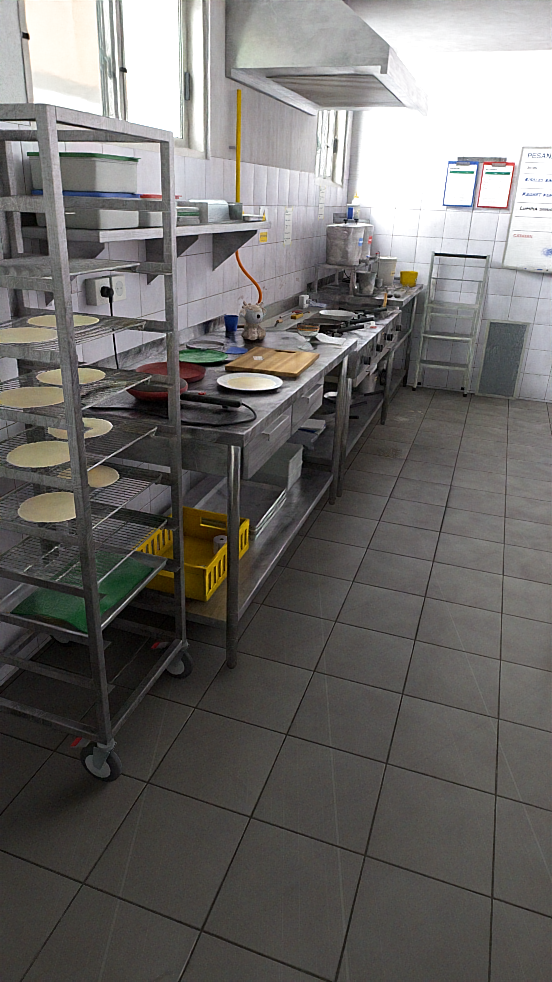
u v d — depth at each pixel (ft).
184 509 8.354
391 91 10.470
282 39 8.774
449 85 15.326
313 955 4.414
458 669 7.207
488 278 16.649
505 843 5.249
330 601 8.340
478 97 15.226
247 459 6.182
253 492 9.532
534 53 14.552
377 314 12.973
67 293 3.923
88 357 7.204
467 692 6.871
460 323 17.294
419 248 16.918
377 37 8.402
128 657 7.190
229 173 9.886
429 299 17.322
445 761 6.007
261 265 11.854
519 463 13.084
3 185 5.328
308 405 7.998
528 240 15.972
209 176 9.266
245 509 9.002
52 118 3.541
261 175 11.124
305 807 5.497
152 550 8.207
